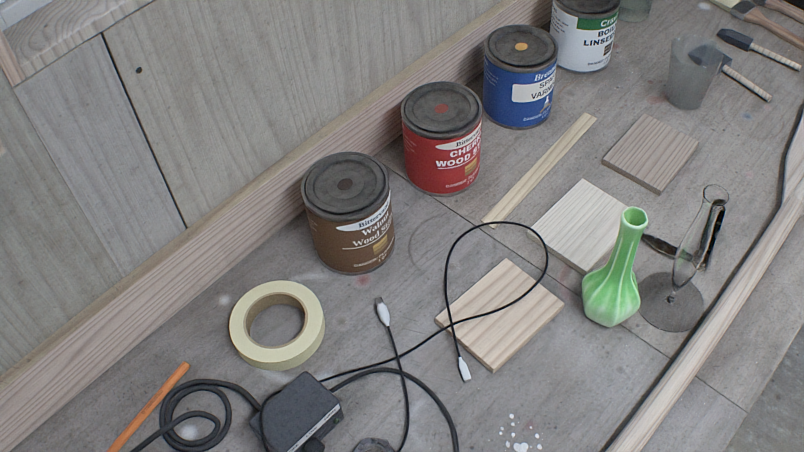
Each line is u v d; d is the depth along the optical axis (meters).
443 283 0.919
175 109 0.756
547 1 1.211
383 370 0.841
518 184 1.012
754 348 0.830
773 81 1.133
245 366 0.859
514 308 0.875
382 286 0.921
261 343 0.878
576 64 1.145
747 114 1.085
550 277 0.915
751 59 1.171
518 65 0.993
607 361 0.835
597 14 1.065
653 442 0.768
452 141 0.924
